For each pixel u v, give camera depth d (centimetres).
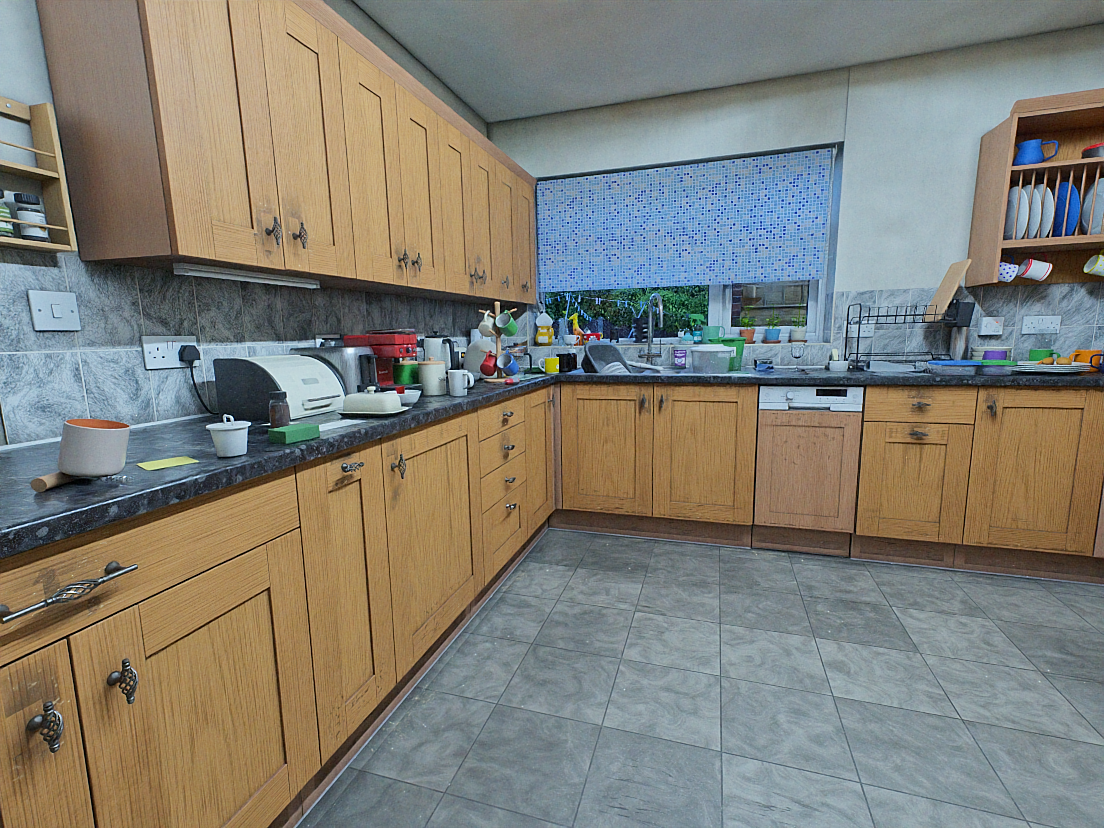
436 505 171.1
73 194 123.2
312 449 113.6
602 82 284.8
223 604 97.0
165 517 86.4
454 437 180.1
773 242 301.8
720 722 155.2
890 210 279.1
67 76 118.2
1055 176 251.3
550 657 187.0
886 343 288.6
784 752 144.2
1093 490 223.9
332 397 154.4
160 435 125.8
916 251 278.4
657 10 222.9
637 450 279.3
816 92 281.7
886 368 253.0
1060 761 141.2
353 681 134.1
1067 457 225.3
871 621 207.0
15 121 114.9
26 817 70.9
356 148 171.6
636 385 274.3
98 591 77.6
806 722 154.9
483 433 202.5
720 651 188.9
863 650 188.6
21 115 114.4
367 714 138.9
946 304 253.8
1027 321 268.4
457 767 141.0
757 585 236.7
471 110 315.8
